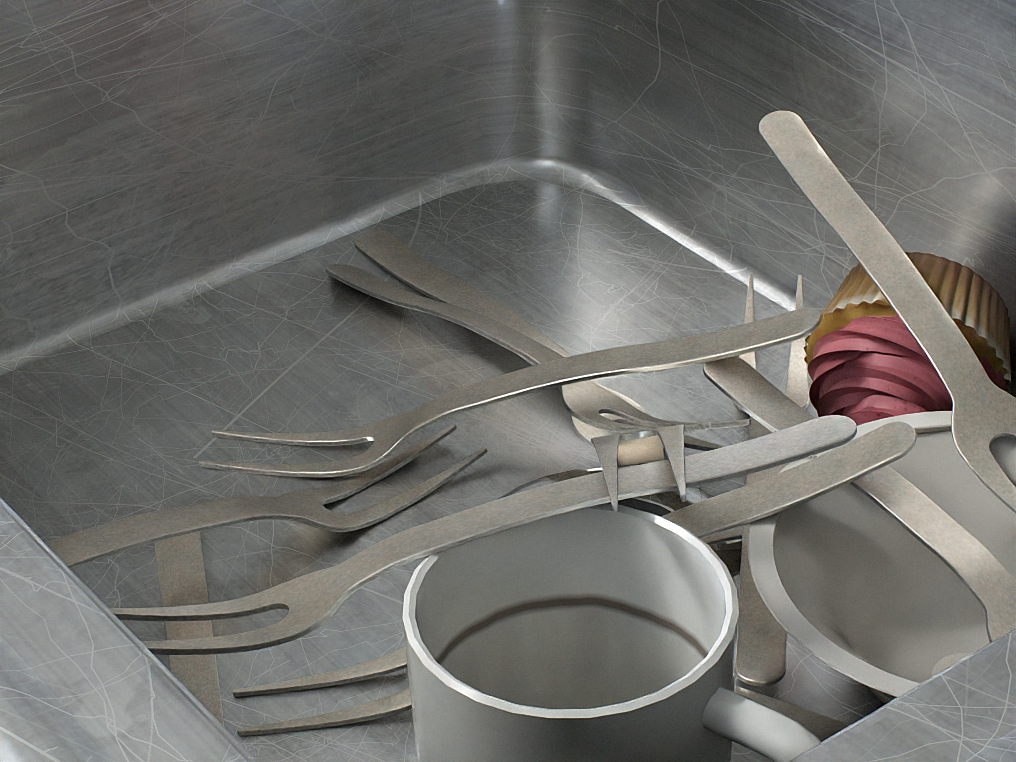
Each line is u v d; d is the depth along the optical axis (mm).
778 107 852
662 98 904
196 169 880
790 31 834
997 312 772
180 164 875
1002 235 782
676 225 918
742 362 756
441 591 621
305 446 816
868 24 801
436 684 580
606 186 945
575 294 886
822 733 681
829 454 699
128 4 837
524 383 776
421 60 922
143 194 870
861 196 831
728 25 860
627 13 905
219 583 759
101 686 464
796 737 575
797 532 701
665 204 923
